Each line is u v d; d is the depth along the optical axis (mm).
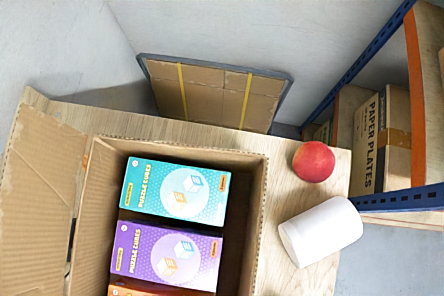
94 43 705
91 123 526
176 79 1061
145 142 362
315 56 814
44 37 503
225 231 476
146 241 368
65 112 533
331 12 617
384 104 683
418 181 416
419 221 802
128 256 363
